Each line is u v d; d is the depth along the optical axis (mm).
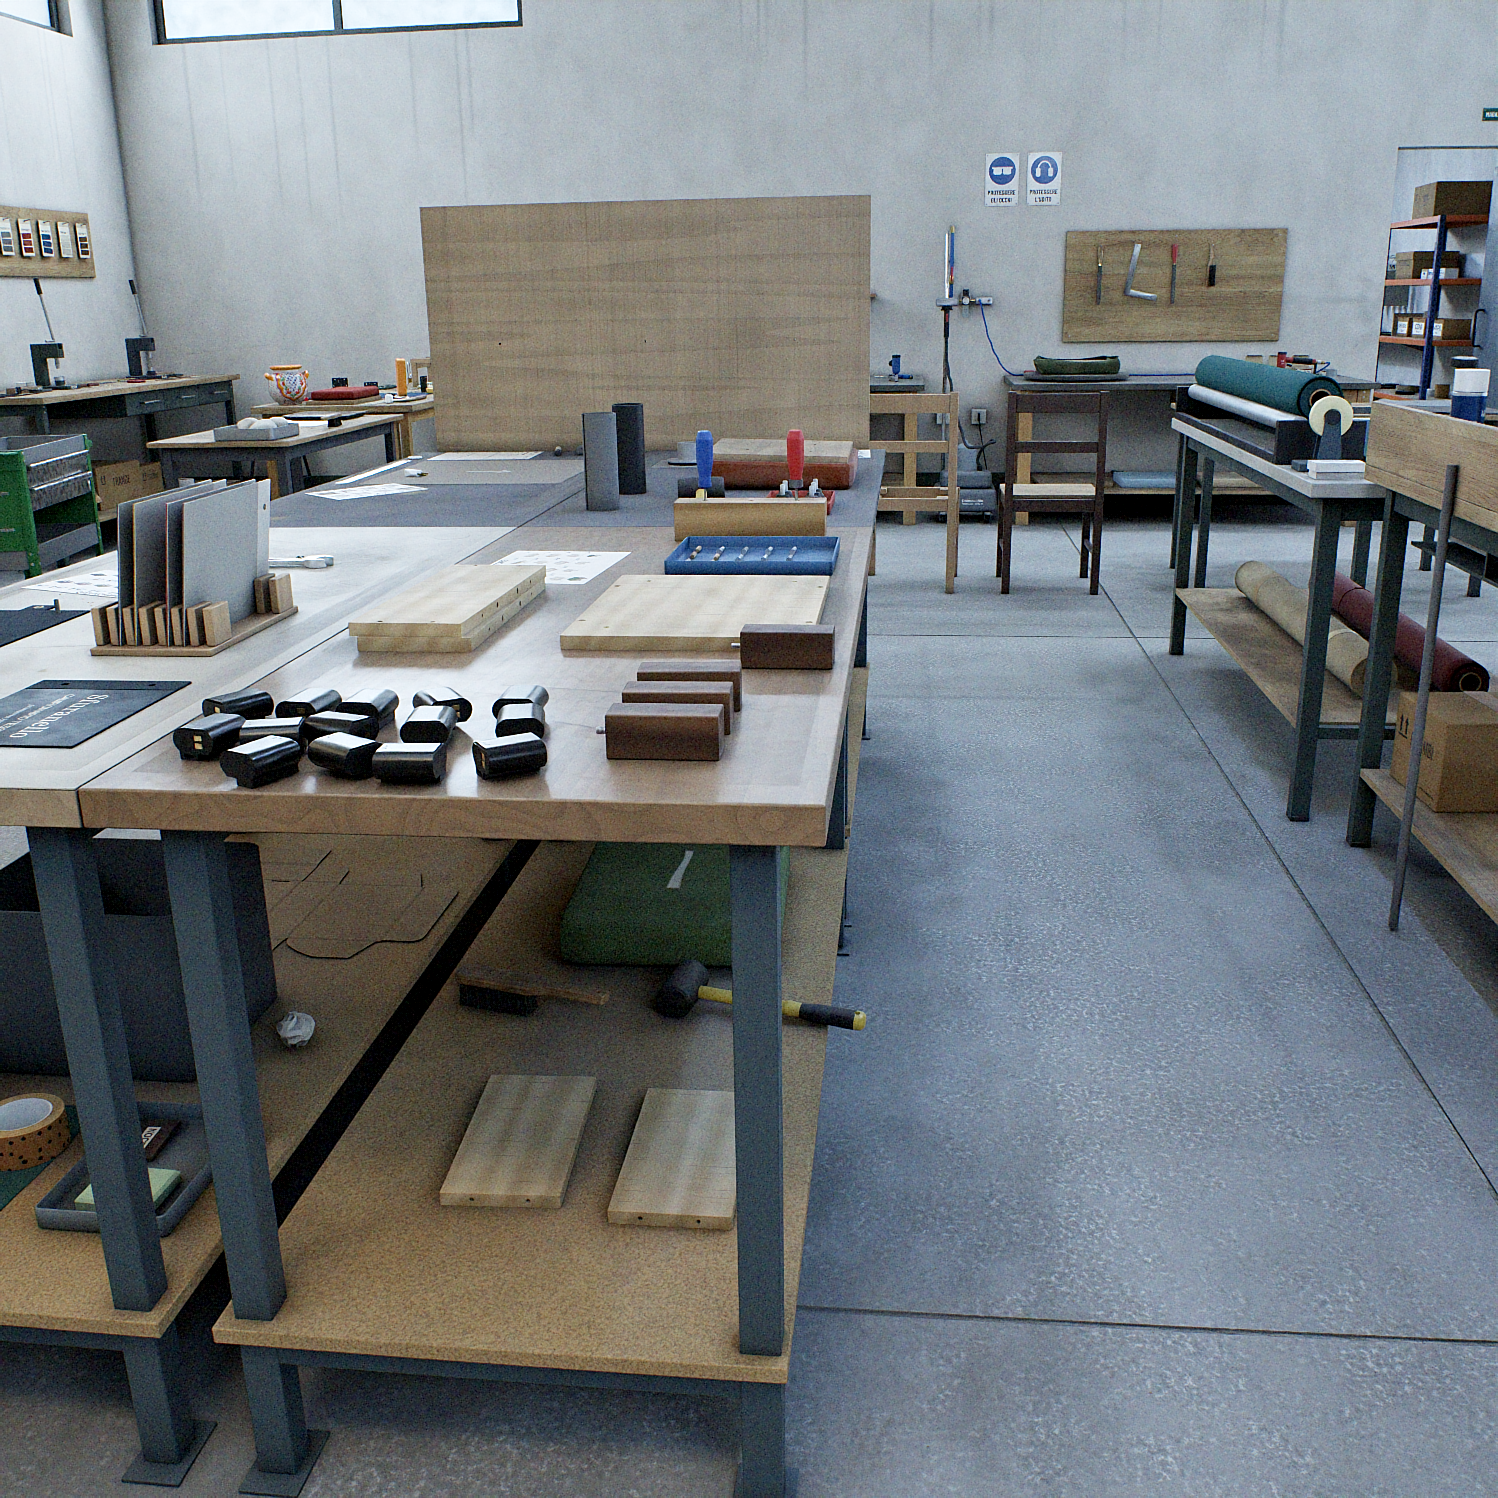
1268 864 3341
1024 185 8612
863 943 2972
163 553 1882
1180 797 3797
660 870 2547
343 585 2282
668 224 4071
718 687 1466
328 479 9645
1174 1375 1762
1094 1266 1967
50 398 7291
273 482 7462
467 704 1494
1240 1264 1963
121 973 1998
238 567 1964
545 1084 1995
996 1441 1665
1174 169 8492
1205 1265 1963
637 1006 2252
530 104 8784
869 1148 2254
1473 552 3055
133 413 8165
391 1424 1706
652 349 4182
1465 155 10630
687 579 2181
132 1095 1533
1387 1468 1609
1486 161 10234
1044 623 5833
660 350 4180
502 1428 1698
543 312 4184
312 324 9341
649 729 1376
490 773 1321
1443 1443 1642
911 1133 2292
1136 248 8608
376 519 2985
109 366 9091
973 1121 2322
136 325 9400
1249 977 2791
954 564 6809
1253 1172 2170
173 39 8970
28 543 5609
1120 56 8340
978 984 2786
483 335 4223
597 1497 1596
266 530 2037
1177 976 2802
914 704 4705
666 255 4098
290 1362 1575
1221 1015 2647
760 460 3313
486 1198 1752
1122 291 8715
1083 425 8997
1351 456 3652
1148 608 6081
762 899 1341
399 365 7776
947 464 9163
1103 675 5024
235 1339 1549
